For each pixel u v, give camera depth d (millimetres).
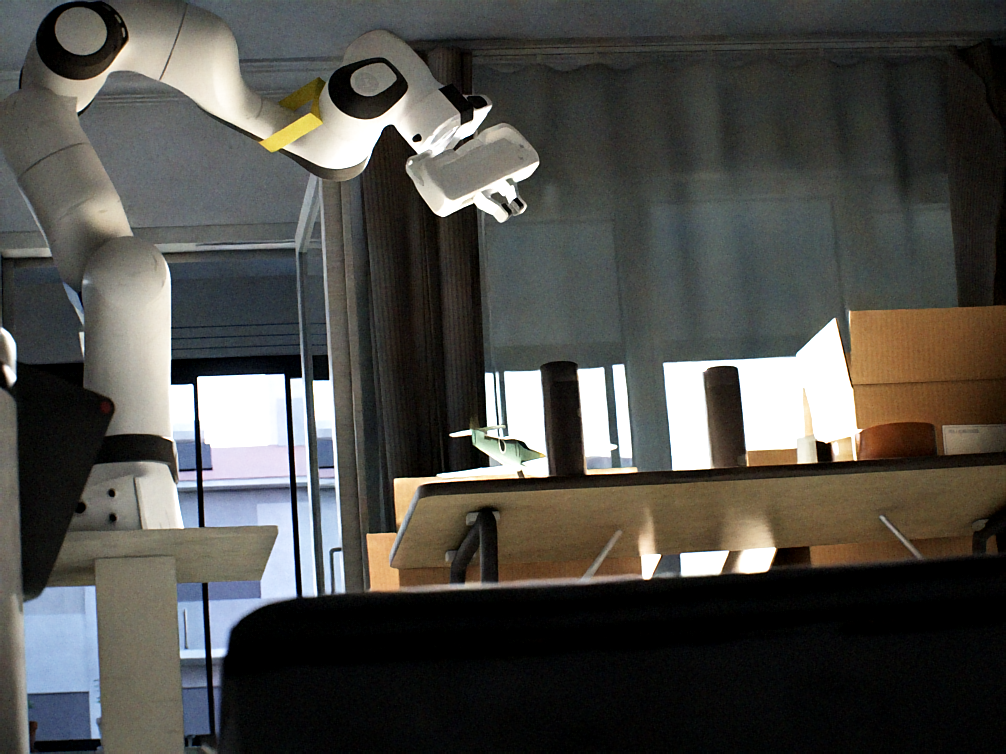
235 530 2948
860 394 3485
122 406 3082
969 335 3522
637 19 6721
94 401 1830
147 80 6787
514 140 3453
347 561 5675
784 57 7017
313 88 3416
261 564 3152
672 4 6635
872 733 1058
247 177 6793
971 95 6851
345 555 5679
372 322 6513
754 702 1052
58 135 3165
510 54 6847
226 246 6779
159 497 3061
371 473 6607
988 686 1072
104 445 3067
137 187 6744
